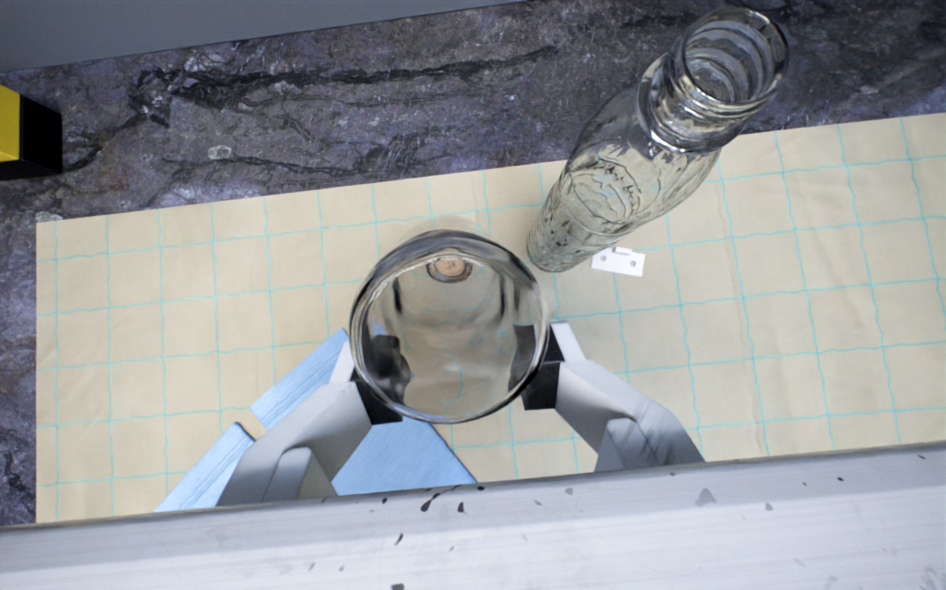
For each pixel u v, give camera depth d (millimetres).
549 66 337
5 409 337
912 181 312
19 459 333
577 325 316
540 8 342
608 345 314
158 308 337
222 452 319
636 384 310
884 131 316
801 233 313
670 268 316
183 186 346
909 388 299
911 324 303
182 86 354
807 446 299
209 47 356
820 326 306
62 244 346
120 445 328
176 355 332
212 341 332
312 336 327
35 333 342
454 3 337
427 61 343
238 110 349
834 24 327
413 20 347
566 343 84
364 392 81
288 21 339
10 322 344
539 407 88
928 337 301
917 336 302
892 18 325
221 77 353
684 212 319
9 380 339
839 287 308
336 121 343
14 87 363
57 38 332
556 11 341
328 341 322
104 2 303
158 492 323
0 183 356
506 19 343
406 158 337
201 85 353
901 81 320
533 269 322
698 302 313
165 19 324
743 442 302
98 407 332
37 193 353
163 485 323
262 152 344
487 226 327
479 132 335
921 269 306
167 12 317
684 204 320
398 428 313
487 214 328
